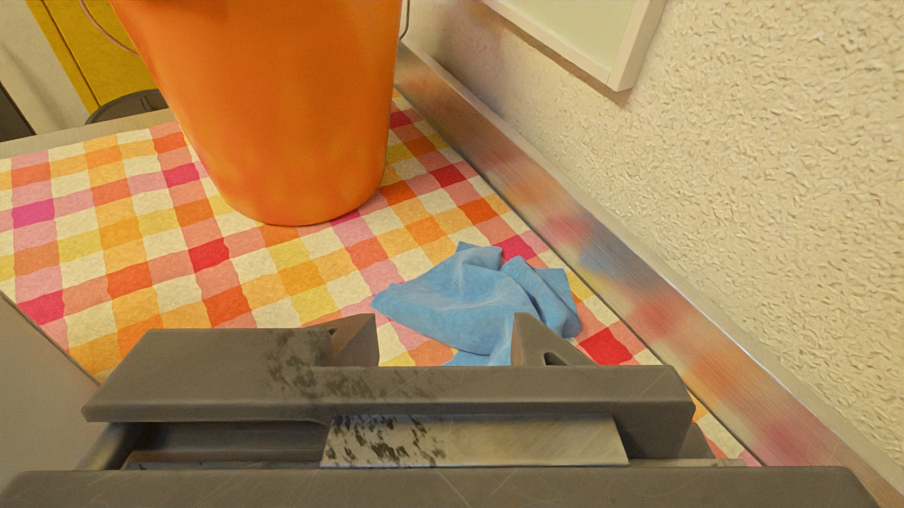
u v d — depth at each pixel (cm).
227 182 44.1
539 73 46.5
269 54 32.6
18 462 23.0
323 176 43.6
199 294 41.9
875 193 26.3
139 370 7.1
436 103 60.1
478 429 6.4
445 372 7.0
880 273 27.5
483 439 6.3
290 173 41.9
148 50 34.1
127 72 115.8
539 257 48.3
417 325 39.8
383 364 38.8
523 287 43.1
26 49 159.5
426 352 39.8
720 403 37.0
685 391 6.7
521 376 6.9
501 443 6.3
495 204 53.3
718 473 5.6
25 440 23.3
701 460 6.6
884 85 24.4
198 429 7.3
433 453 6.1
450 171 56.4
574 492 5.4
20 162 51.7
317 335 7.7
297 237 47.5
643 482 5.5
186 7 29.7
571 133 45.6
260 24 30.9
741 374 34.4
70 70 109.6
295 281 43.7
